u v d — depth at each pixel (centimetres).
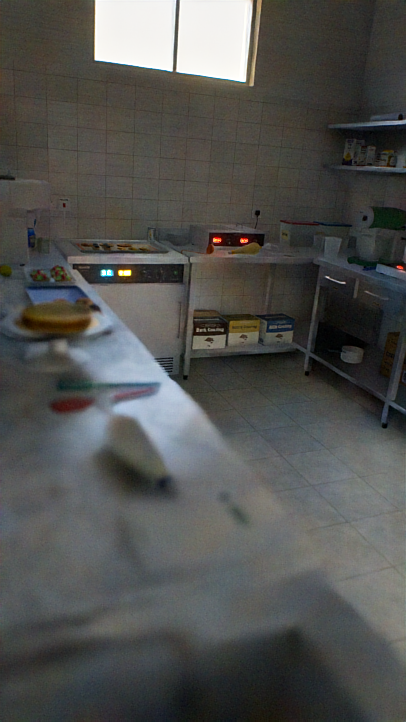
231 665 71.8
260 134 414.5
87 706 64.5
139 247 370.2
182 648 34.3
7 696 60.6
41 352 158.0
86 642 31.8
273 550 87.0
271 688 76.9
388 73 404.8
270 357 448.7
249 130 410.2
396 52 396.0
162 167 395.4
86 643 31.8
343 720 65.6
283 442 310.4
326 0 397.8
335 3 401.0
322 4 397.7
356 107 436.7
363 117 433.2
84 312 155.2
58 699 62.3
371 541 232.1
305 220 455.4
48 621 71.8
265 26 388.0
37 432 117.7
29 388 139.1
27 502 94.1
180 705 36.5
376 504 258.6
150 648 33.2
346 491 267.2
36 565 80.0
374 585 207.2
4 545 83.5
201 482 104.0
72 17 341.8
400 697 64.1
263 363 433.7
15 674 30.1
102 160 378.2
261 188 430.4
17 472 102.6
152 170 393.5
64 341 143.0
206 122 396.0
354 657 68.9
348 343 434.6
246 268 450.3
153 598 77.4
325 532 235.5
